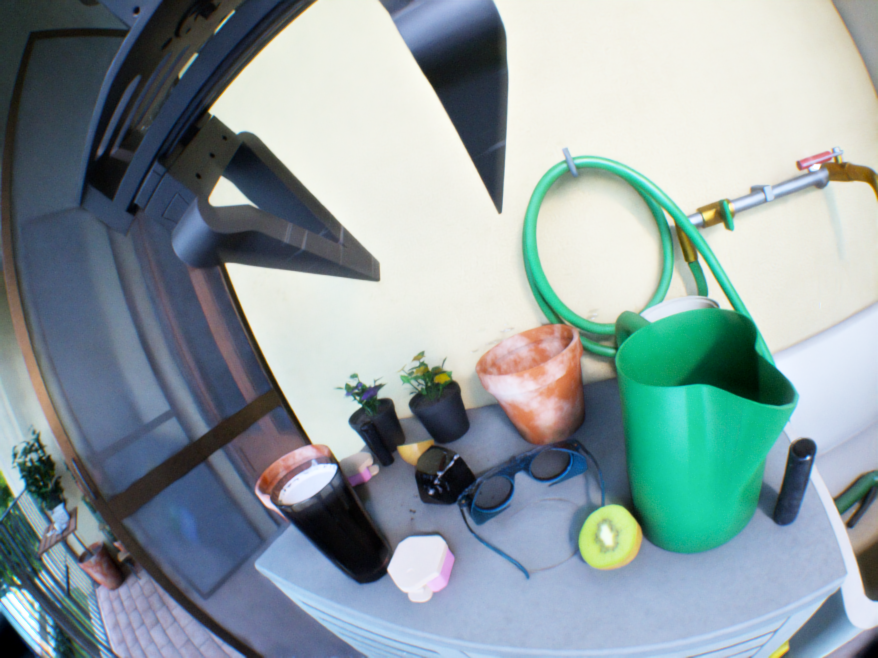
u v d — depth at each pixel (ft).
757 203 1.050
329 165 1.944
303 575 0.981
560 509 0.969
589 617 0.534
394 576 0.808
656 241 1.418
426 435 1.873
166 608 2.902
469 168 1.653
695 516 0.522
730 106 1.066
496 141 0.285
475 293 1.841
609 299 1.584
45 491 2.711
